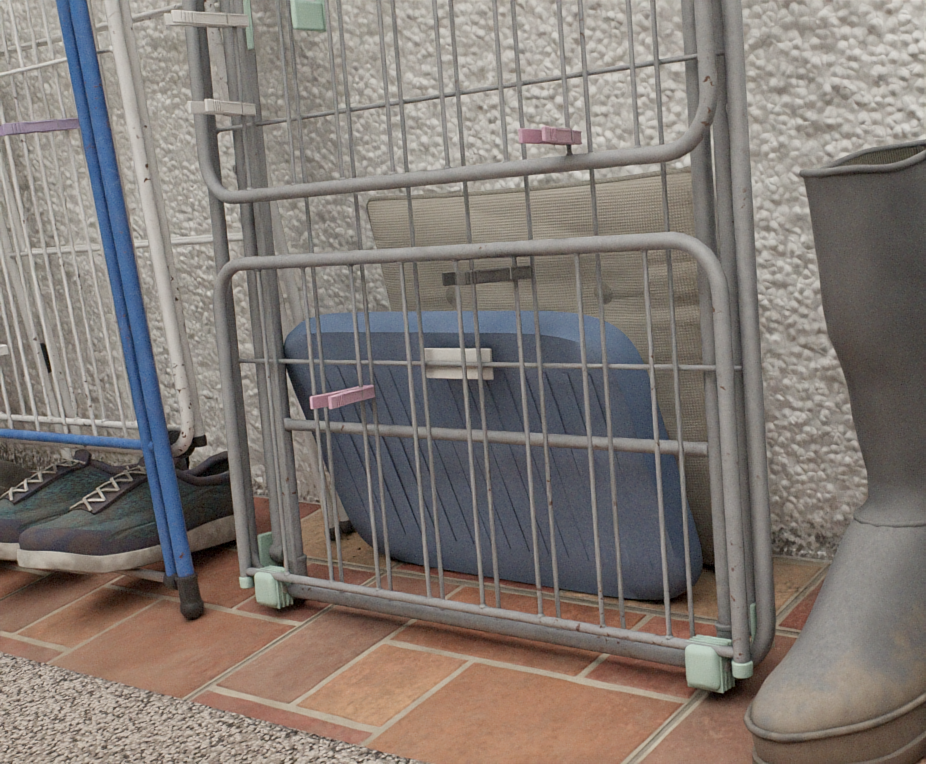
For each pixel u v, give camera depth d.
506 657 1.115
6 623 1.409
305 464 1.568
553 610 1.182
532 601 1.208
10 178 1.722
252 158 1.257
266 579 1.270
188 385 1.281
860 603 0.879
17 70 1.321
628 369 1.011
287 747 1.029
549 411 1.109
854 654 0.860
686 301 1.105
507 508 1.206
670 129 1.108
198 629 1.295
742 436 0.967
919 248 0.876
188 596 1.310
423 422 1.214
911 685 0.861
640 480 1.085
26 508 1.442
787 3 1.008
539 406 1.114
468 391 1.155
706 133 0.920
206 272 1.553
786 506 1.178
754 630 0.968
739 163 0.918
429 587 1.144
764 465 0.943
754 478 0.943
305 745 1.027
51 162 1.657
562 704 1.023
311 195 1.166
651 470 1.074
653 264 1.107
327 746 1.019
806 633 0.888
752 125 1.063
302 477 1.584
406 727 1.037
